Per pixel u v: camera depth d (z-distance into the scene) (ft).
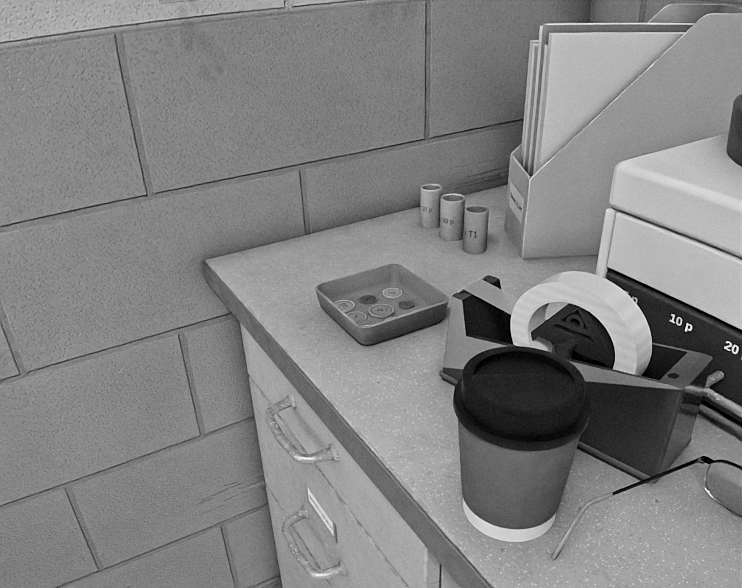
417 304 2.453
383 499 2.119
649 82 2.408
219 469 3.473
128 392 3.001
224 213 2.841
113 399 2.979
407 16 2.848
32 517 3.040
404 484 1.692
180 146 2.621
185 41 2.453
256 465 3.590
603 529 1.540
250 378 3.222
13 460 2.864
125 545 3.390
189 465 3.363
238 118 2.686
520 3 3.099
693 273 1.785
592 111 2.485
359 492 2.302
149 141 2.554
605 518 1.568
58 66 2.278
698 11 2.572
